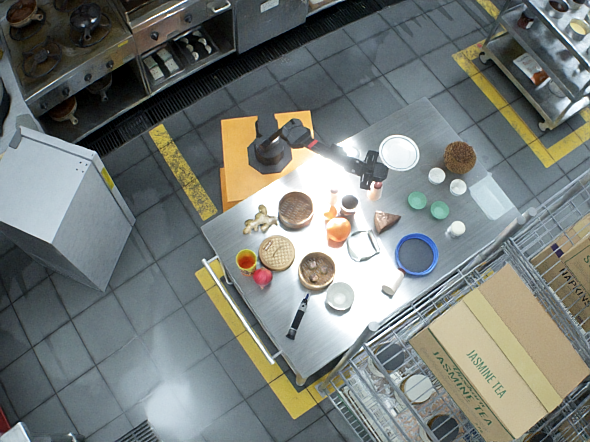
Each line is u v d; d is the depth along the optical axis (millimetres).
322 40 3639
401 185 2529
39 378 2732
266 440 2875
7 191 2157
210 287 3057
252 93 3439
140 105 3423
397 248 2432
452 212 2533
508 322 1319
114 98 3067
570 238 1641
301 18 3417
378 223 2391
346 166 2093
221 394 2904
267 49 3686
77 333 2848
